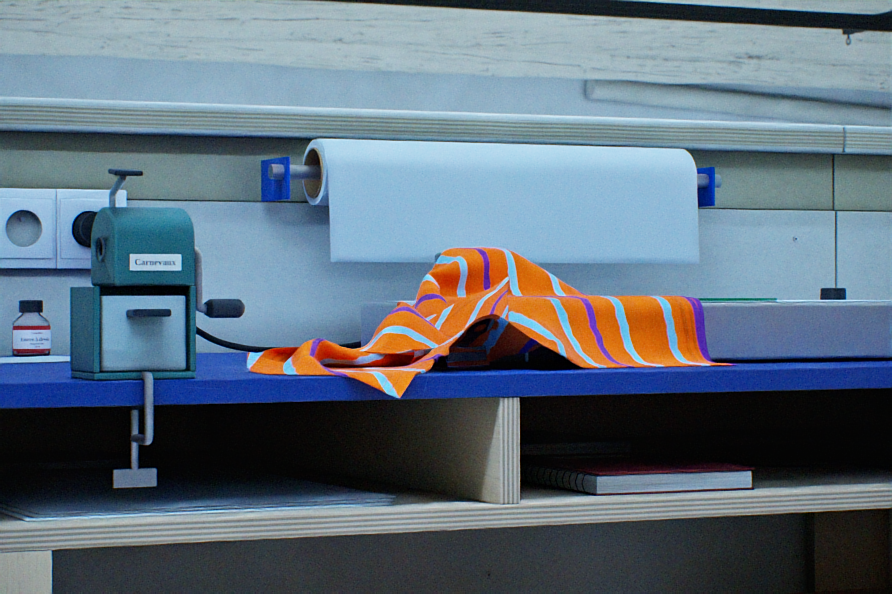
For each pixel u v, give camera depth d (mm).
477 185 2537
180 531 1734
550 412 2666
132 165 2486
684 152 2670
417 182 2507
